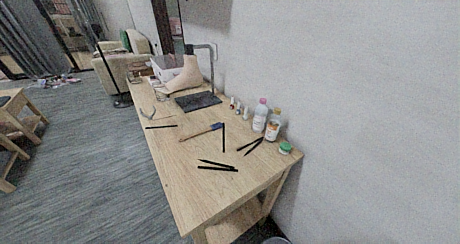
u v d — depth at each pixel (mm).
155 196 1181
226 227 862
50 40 2711
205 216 395
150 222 1035
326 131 488
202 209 408
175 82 712
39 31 2598
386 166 382
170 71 869
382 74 331
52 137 1625
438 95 276
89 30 1580
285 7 459
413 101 306
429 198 333
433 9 250
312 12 404
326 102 457
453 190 299
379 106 355
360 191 459
